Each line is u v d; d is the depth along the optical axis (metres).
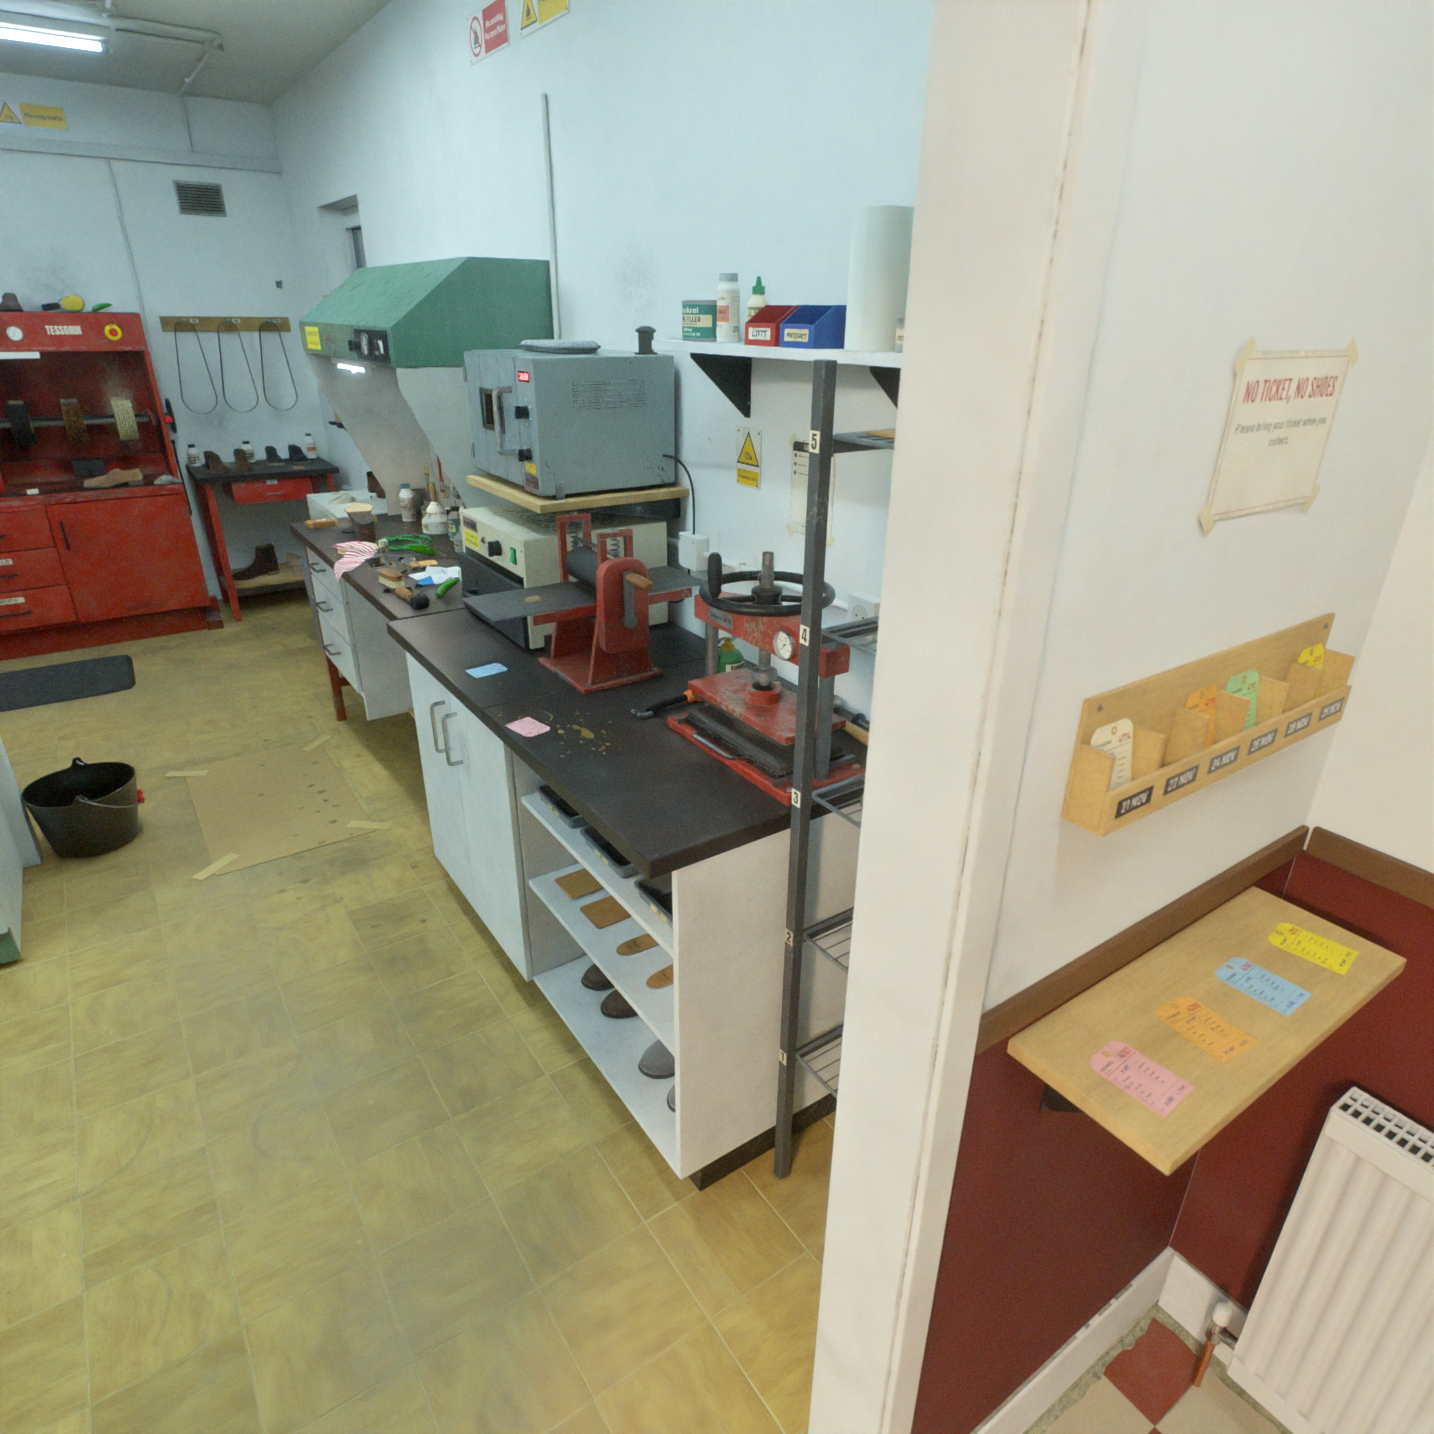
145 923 2.747
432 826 2.857
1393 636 1.151
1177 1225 1.643
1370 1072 1.298
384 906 2.838
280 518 5.800
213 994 2.467
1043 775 0.835
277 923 2.754
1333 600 1.074
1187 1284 1.641
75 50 4.008
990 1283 1.212
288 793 3.482
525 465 2.254
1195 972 1.086
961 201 0.646
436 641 2.433
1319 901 1.302
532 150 2.704
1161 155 0.634
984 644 0.722
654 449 2.349
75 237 4.770
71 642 4.895
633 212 2.339
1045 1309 1.385
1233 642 0.962
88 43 3.648
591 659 2.113
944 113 0.641
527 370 2.119
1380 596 1.153
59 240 4.738
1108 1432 1.523
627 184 2.333
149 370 4.777
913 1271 1.027
